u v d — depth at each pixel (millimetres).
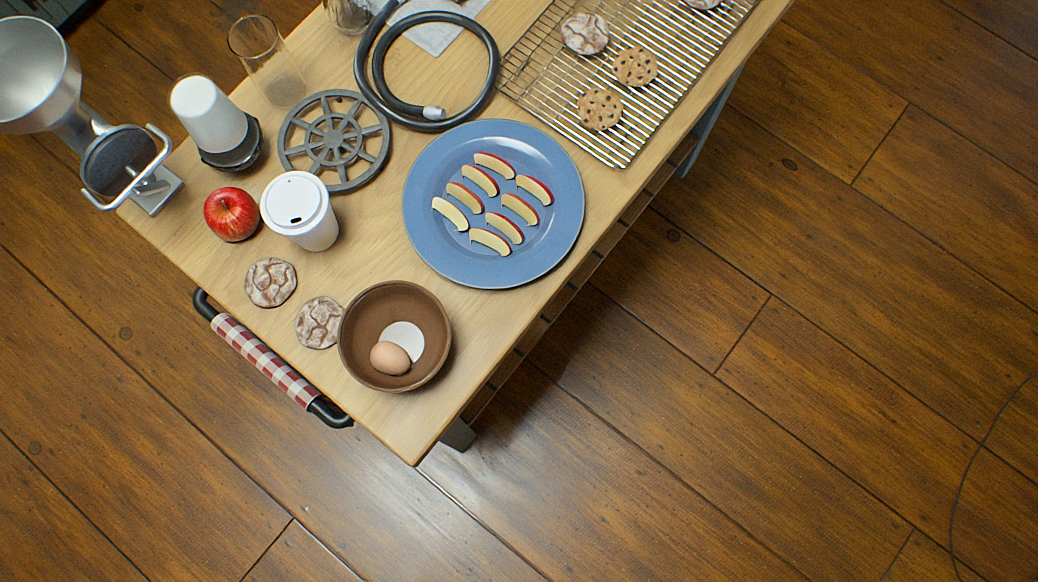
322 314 992
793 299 1875
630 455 1780
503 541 1744
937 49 2061
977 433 1771
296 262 1026
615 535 1730
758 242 1918
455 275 989
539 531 1737
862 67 2051
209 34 2135
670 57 1099
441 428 959
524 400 1821
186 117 907
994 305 1856
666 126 1068
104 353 1882
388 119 1083
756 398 1808
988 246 1899
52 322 1908
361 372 940
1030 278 1872
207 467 1797
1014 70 2038
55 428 1832
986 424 1776
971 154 1971
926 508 1727
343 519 1755
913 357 1826
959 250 1898
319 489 1776
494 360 981
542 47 1109
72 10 2044
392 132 1077
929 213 1928
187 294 1919
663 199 1958
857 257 1900
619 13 1103
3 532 1764
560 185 1022
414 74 1102
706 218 1940
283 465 1793
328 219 958
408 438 956
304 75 1107
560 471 1773
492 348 985
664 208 1951
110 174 852
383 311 982
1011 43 2063
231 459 1809
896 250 1903
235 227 983
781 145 1992
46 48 799
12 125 737
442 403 967
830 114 2014
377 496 1767
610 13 1123
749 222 1933
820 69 2052
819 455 1775
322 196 931
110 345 1888
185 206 1053
